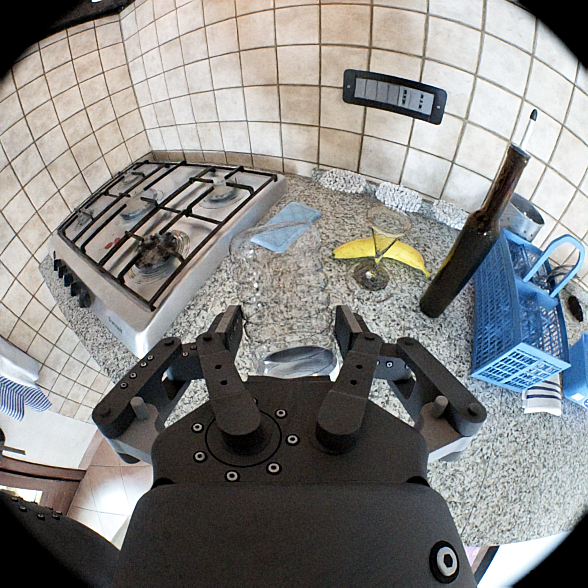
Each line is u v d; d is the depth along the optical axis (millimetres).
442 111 311
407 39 230
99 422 51
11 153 232
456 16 138
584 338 224
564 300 352
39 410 465
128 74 456
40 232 450
